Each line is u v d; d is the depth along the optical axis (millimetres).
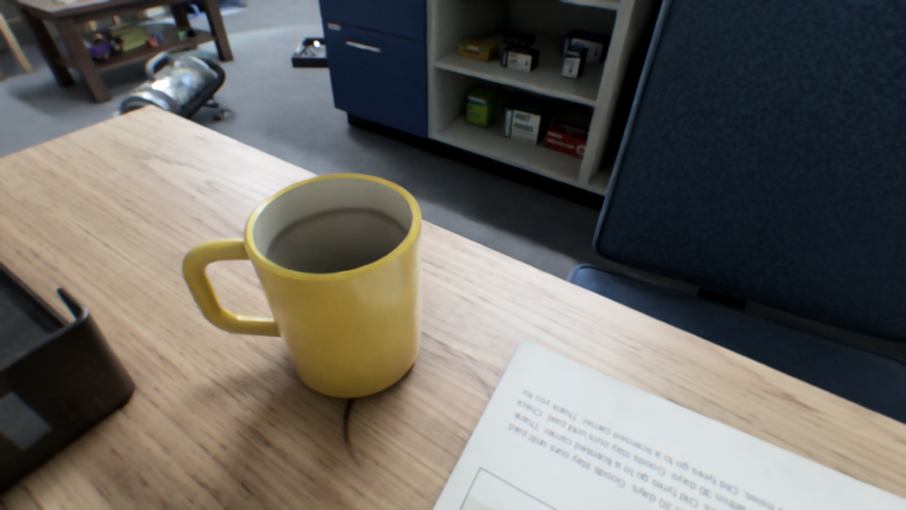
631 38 1308
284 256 248
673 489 218
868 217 538
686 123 568
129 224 364
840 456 231
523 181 1745
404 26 1592
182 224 365
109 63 2266
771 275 620
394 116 1852
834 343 626
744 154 559
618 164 643
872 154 509
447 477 221
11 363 190
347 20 1717
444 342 281
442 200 1665
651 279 1371
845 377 581
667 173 610
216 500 211
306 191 242
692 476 222
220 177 418
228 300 305
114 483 216
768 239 596
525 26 1954
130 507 209
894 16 443
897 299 574
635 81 1581
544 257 1439
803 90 501
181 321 291
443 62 1630
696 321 635
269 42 2983
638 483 220
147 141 466
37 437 214
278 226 237
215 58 2743
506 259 339
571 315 299
